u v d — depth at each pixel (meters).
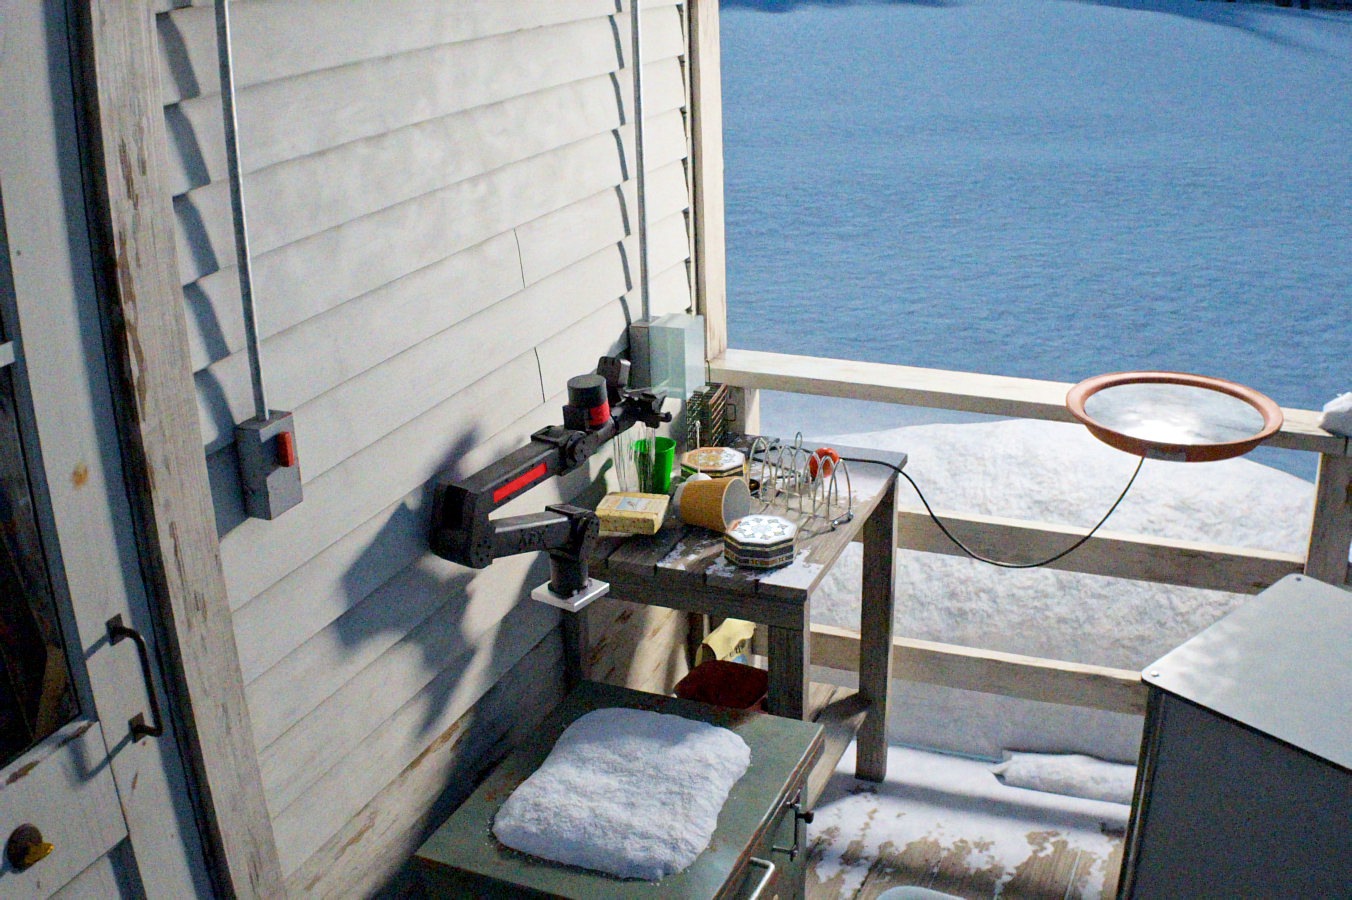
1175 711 1.810
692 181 2.908
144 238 1.472
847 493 2.712
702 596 2.452
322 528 1.885
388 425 2.003
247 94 1.643
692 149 2.889
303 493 1.850
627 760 2.176
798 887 2.374
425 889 2.033
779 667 2.438
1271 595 2.021
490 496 2.103
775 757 2.221
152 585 1.575
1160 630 3.041
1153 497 3.138
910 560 3.310
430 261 2.051
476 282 2.186
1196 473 3.162
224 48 1.542
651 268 2.778
